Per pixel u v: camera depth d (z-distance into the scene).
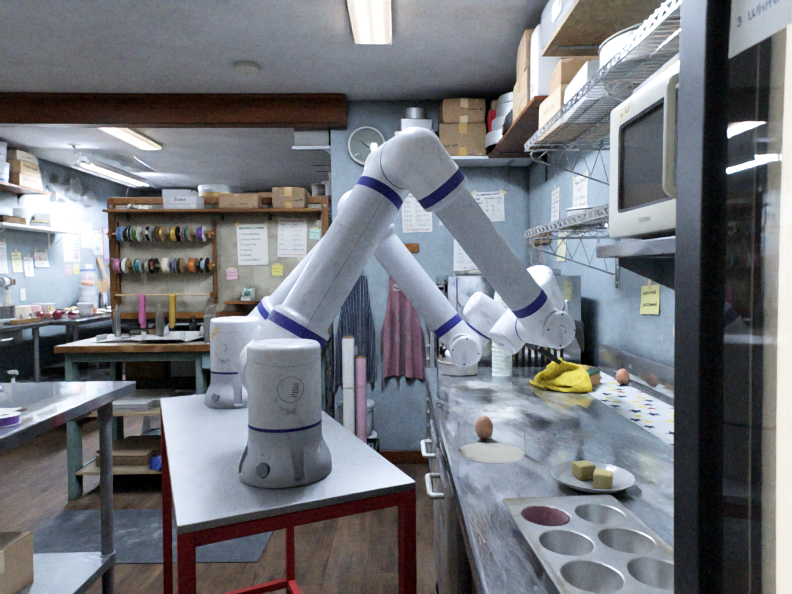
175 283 3.850
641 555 0.738
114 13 2.493
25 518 3.073
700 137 0.455
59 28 2.648
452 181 1.318
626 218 1.154
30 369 5.407
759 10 0.399
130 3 2.401
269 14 2.496
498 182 3.764
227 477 1.205
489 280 1.433
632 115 1.125
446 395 1.839
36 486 3.528
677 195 0.492
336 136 3.747
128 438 3.728
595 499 0.915
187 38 2.748
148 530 2.884
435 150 1.300
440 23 2.595
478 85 3.456
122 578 2.451
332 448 1.392
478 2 2.400
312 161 4.190
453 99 3.473
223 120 3.602
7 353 5.099
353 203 1.408
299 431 1.166
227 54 2.945
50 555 2.094
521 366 2.463
